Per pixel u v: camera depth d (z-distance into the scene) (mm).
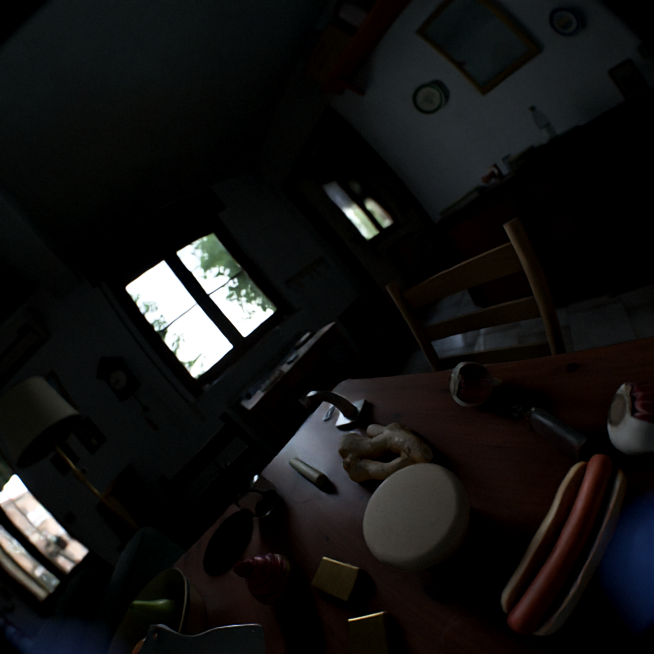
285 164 2064
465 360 545
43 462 912
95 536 967
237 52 835
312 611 145
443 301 2413
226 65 895
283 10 644
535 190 731
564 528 73
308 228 2536
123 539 731
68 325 1242
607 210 519
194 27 516
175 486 616
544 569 62
